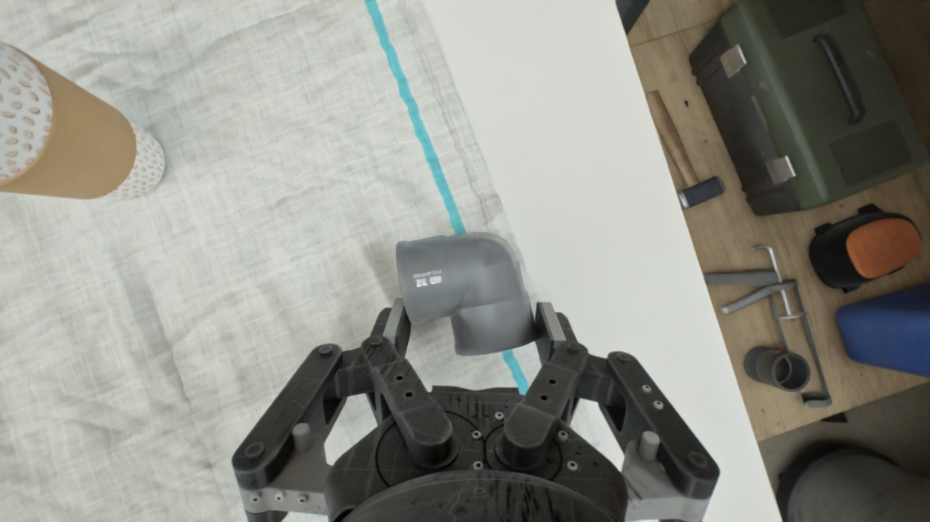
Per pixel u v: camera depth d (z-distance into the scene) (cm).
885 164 69.2
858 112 68.0
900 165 69.2
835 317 86.1
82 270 22.1
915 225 82.1
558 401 12.8
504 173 22.8
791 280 82.8
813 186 70.5
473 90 23.0
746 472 22.1
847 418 101.9
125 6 22.9
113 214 22.3
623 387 14.4
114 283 22.1
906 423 102.0
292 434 12.0
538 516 7.3
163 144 22.6
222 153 22.6
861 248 80.0
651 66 88.3
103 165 18.2
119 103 22.6
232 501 21.6
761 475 22.1
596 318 22.4
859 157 69.2
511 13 23.2
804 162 70.5
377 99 22.8
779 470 101.1
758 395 85.1
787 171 73.5
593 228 22.7
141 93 22.7
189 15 22.9
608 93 23.0
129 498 21.6
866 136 69.4
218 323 22.1
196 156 22.5
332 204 22.5
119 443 21.6
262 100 22.7
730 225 86.8
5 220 22.3
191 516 21.6
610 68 23.1
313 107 22.7
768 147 76.2
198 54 22.8
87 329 22.0
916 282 86.6
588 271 22.5
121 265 22.1
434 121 22.8
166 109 22.7
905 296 80.4
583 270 22.5
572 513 7.7
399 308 19.1
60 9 22.8
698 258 86.4
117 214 22.3
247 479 10.8
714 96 84.8
